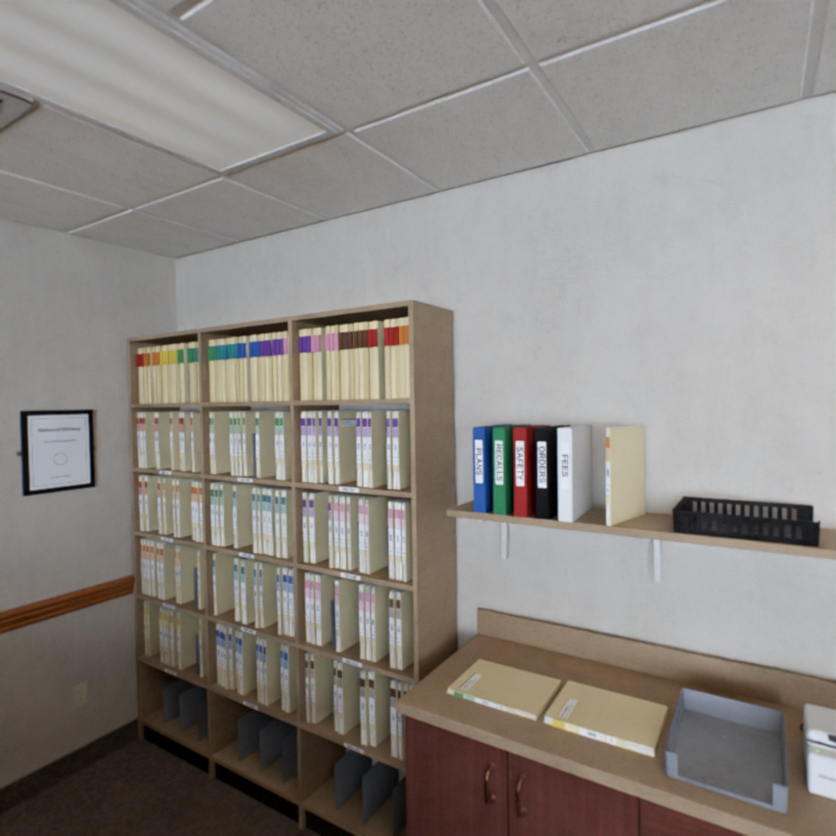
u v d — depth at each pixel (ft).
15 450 8.286
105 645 9.417
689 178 5.779
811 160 5.220
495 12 4.004
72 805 8.241
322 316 7.212
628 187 6.106
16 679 8.296
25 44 4.214
